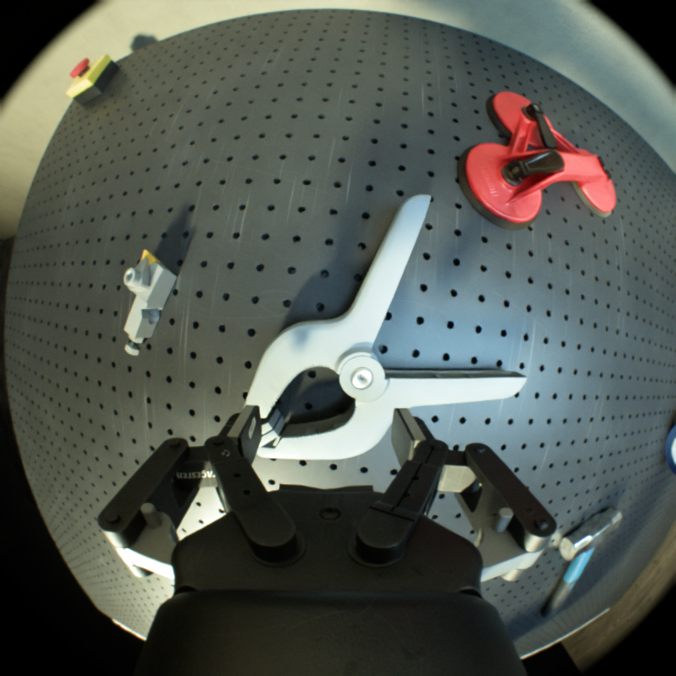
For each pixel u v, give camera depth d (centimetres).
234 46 19.9
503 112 19.1
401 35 19.7
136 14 12.4
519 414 21.6
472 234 21.0
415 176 20.8
